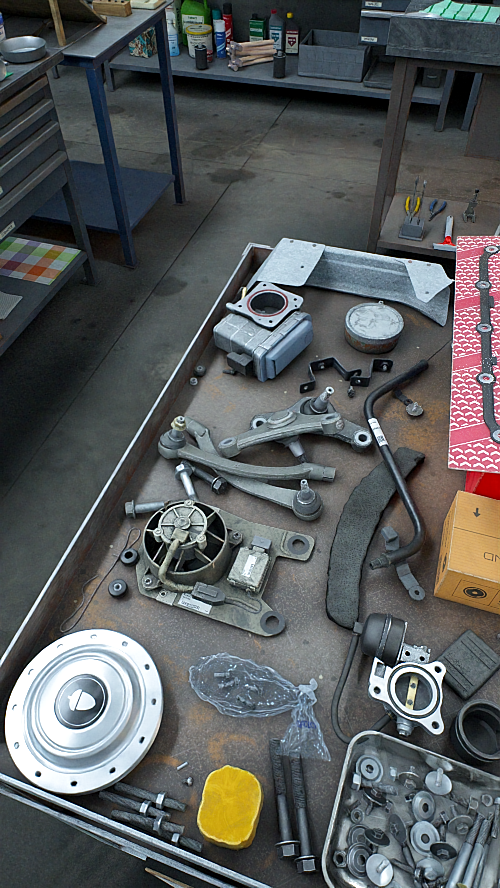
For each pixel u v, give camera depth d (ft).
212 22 13.410
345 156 11.022
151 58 12.861
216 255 9.034
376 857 1.852
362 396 3.162
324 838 1.912
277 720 2.141
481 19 6.697
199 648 2.313
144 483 2.823
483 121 6.817
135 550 2.543
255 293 3.383
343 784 1.922
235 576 2.397
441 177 10.453
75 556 2.478
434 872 1.796
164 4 7.808
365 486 2.720
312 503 2.589
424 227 8.387
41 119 6.646
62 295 8.461
